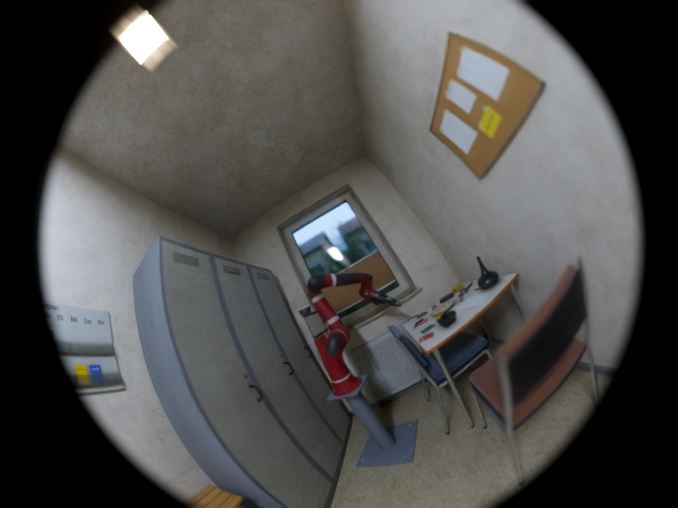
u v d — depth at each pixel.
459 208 1.001
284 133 1.275
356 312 1.675
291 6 0.362
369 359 1.351
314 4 0.387
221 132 0.950
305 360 1.286
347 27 0.605
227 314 0.834
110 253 0.452
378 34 0.524
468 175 0.768
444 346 0.997
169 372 0.382
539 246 0.478
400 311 1.512
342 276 1.193
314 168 1.843
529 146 0.339
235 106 0.845
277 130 1.215
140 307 0.507
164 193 0.990
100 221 0.396
